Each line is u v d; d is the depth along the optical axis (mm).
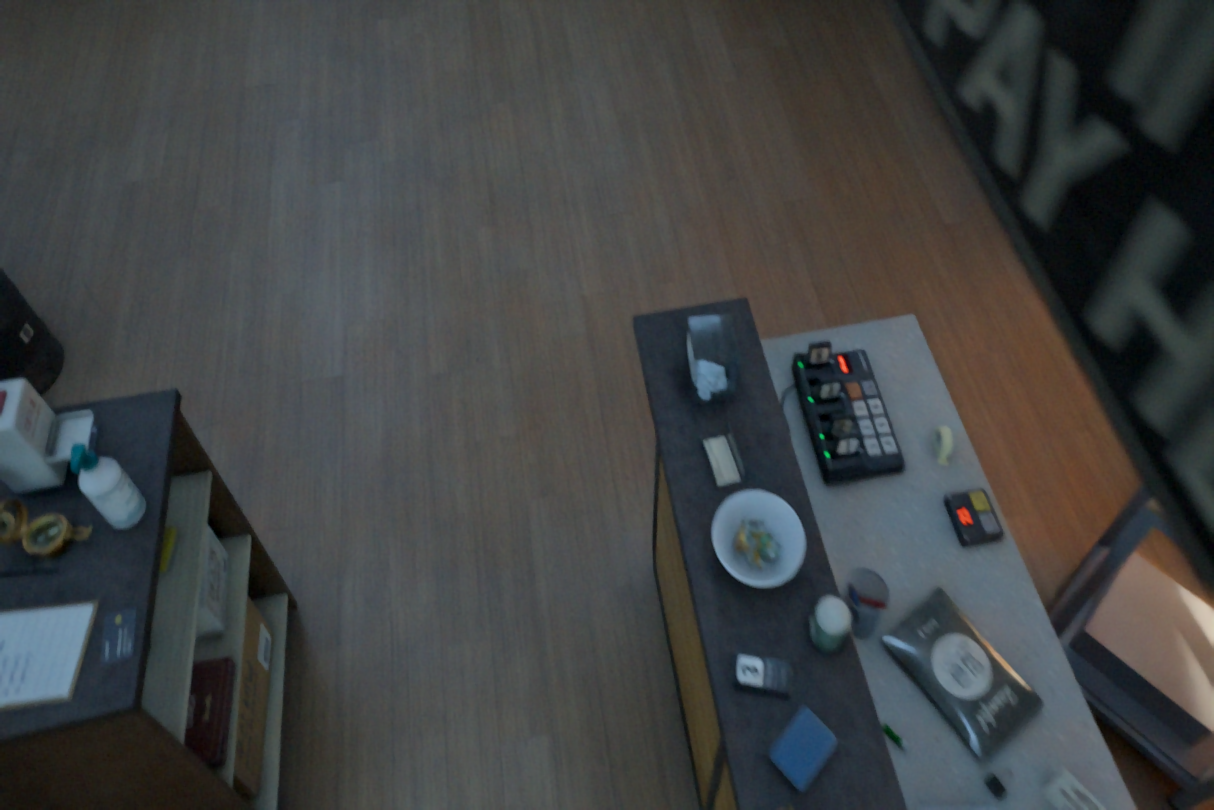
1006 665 1689
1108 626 2440
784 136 3886
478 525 2894
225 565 2343
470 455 3035
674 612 2413
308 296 3418
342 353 3272
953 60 514
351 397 3167
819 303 3385
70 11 4362
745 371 1889
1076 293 429
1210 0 337
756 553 1630
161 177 3768
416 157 3831
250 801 2363
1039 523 2888
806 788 1447
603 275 3468
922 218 3615
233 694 2182
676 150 3845
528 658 2659
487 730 2551
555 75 4119
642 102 4015
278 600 2656
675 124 3934
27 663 1671
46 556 1776
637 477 2984
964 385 3176
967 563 1819
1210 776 2276
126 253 3539
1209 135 342
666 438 1801
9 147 3856
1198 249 353
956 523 1843
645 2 4413
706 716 2080
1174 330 370
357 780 2484
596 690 2608
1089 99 404
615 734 2542
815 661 1557
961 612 1747
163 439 1930
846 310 3364
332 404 3152
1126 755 2513
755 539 1649
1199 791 2332
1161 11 358
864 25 4297
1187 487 375
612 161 3811
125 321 3357
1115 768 1612
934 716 1658
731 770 1463
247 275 3475
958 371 3209
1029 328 3311
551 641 2686
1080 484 2963
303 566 2824
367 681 2629
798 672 1547
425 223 3622
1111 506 2919
